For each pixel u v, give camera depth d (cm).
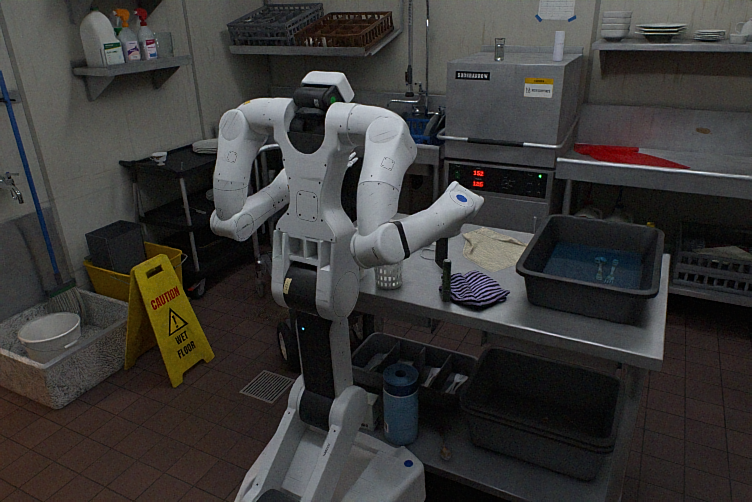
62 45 300.8
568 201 318.4
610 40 318.2
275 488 168.5
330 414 164.3
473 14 369.8
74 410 266.8
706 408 257.3
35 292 309.5
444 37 384.1
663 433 243.5
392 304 176.1
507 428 192.1
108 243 317.5
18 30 279.6
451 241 214.9
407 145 126.5
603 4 334.1
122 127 342.5
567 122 328.8
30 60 287.2
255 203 158.8
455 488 219.0
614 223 194.9
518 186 325.4
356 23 387.9
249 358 302.1
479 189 337.2
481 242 212.8
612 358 149.1
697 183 278.8
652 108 338.3
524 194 325.6
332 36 360.2
